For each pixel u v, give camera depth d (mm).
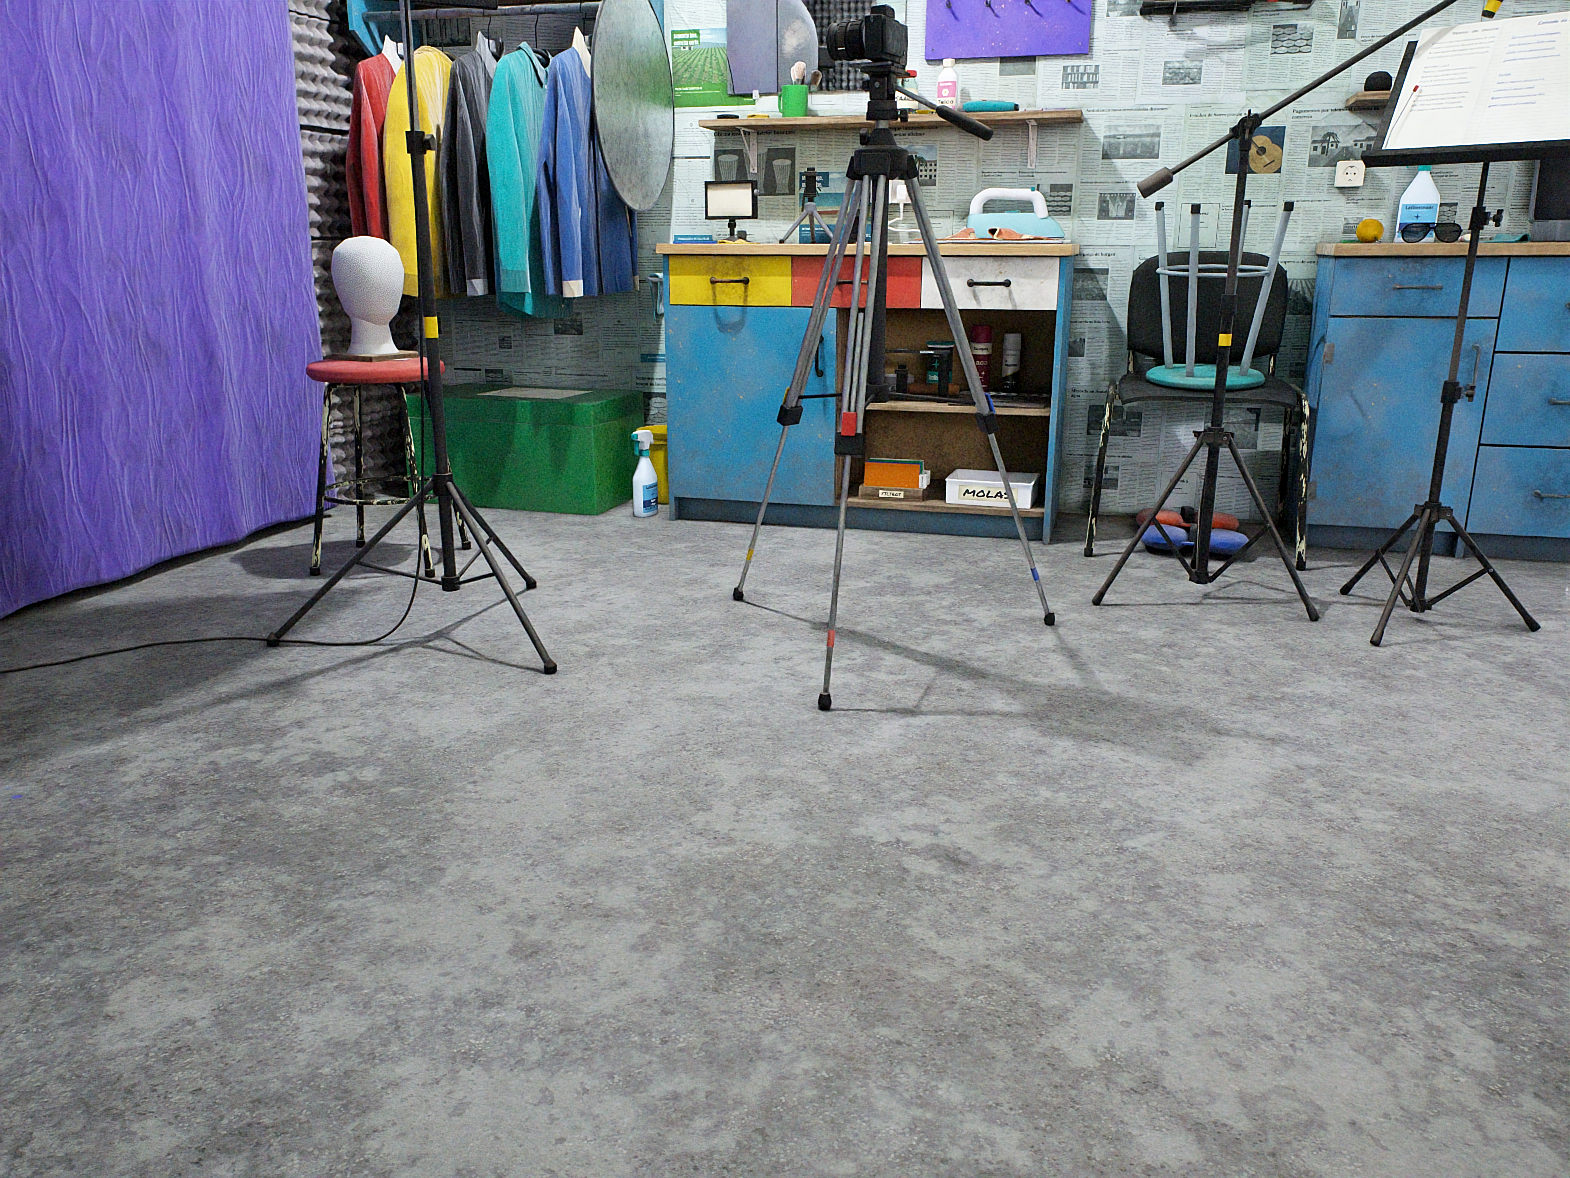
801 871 1627
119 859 1660
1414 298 3100
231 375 3232
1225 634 2614
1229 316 2704
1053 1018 1322
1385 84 3169
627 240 3781
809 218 3662
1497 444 3379
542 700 2230
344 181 3824
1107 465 3716
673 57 3738
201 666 2407
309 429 3559
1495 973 1410
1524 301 3040
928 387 3550
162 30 2934
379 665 2413
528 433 3727
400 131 3426
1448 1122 1173
